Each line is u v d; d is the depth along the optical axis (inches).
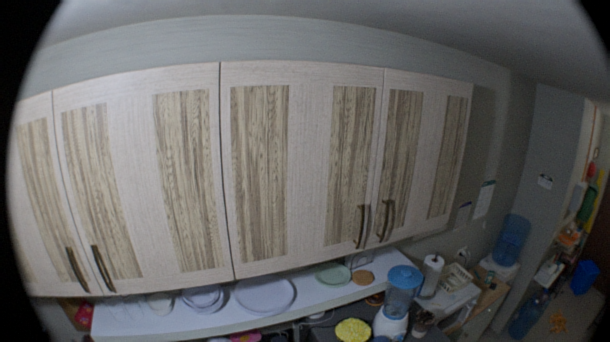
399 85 31.37
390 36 42.31
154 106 21.32
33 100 14.35
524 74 59.31
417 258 67.22
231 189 27.41
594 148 80.97
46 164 17.17
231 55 33.75
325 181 31.77
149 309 36.22
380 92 30.64
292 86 26.30
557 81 47.18
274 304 42.12
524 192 81.09
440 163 39.19
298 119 27.81
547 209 72.22
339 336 42.60
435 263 55.80
